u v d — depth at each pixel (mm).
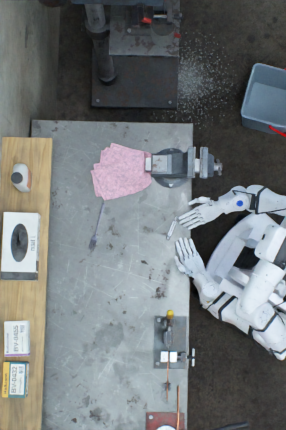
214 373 4290
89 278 3452
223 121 4438
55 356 3417
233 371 4290
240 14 4504
